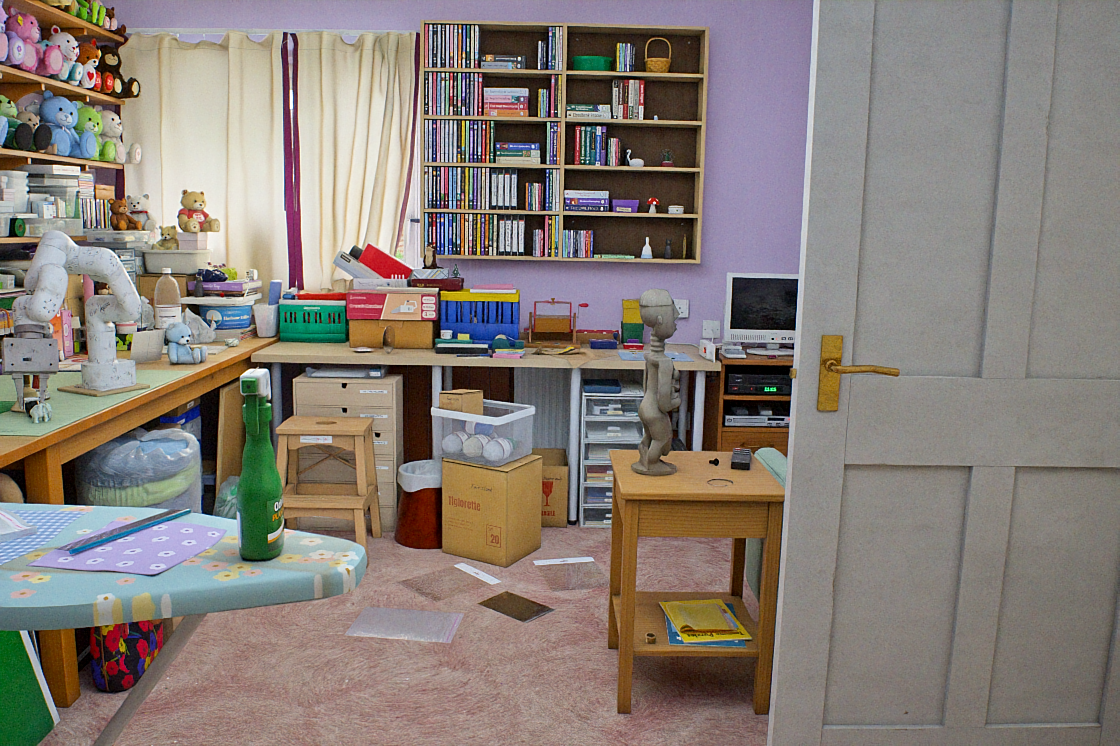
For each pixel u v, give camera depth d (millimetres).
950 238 1714
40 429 2187
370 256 4041
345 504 3276
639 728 2280
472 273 4266
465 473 3382
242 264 4114
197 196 3963
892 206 1704
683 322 4312
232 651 2635
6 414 2344
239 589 980
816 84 1654
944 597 1830
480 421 3326
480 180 4056
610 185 4202
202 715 2283
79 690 2341
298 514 3296
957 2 1645
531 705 2382
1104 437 1766
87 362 2690
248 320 3987
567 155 4179
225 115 4065
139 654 2420
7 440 2082
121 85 3842
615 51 4072
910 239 1714
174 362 3226
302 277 4159
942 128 1682
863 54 1646
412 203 4387
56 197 3417
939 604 1832
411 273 4067
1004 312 1724
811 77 1678
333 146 4052
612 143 4032
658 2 4080
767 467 2652
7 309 3120
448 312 3905
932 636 1843
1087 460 1773
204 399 4349
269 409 1049
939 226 1711
